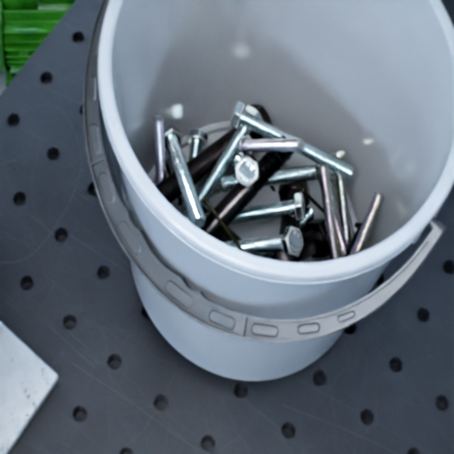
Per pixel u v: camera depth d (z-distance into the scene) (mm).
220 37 954
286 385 962
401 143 912
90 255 996
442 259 1020
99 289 984
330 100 988
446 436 953
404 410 960
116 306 979
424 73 860
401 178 912
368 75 934
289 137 977
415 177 875
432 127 848
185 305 801
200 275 788
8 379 933
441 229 755
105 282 987
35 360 942
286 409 953
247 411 950
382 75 918
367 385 967
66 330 966
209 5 918
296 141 901
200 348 909
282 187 1003
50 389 935
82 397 944
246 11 938
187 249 766
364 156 982
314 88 991
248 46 971
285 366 924
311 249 975
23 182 1019
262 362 904
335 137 1010
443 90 829
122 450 931
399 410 960
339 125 998
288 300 785
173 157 963
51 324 967
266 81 1005
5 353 942
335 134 1008
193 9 910
